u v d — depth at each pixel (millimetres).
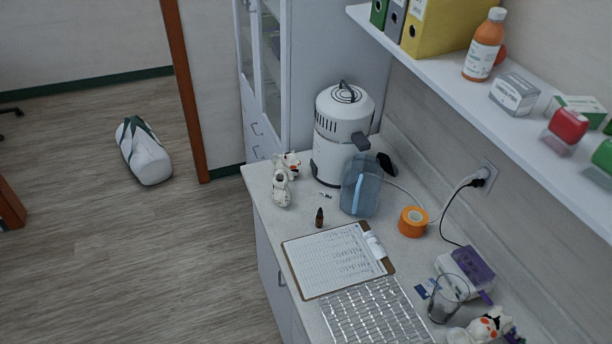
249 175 1585
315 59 1457
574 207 702
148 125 2959
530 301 1179
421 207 1472
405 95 1566
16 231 2477
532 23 986
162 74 3791
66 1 3129
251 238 2465
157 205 2645
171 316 2098
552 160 777
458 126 1321
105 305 2137
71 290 2197
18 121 3268
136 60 3620
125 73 3659
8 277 2249
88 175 2836
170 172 2784
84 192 2719
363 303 1181
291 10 1302
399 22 1078
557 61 948
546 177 743
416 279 1262
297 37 1372
